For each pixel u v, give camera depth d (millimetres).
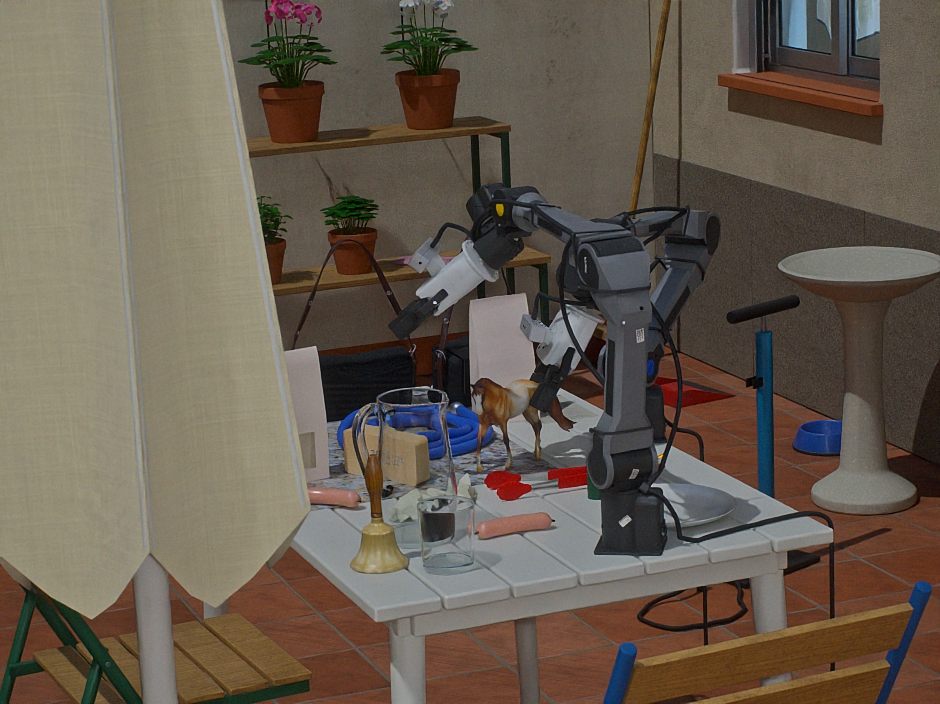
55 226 2383
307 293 7263
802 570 5483
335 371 4087
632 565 3304
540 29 7379
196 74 2383
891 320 6375
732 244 7170
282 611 5357
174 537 2399
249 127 7092
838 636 2910
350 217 6695
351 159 7232
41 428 2415
